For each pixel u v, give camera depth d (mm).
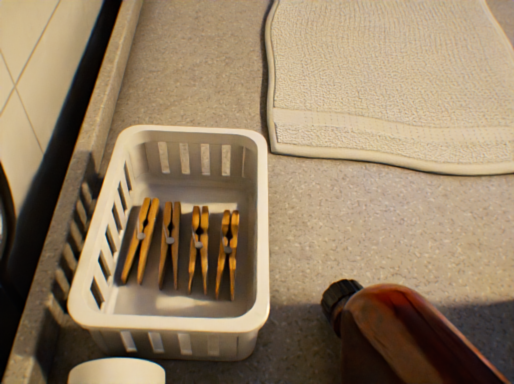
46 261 286
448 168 394
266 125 429
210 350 280
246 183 370
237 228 330
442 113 448
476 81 489
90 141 361
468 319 305
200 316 295
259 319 235
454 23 571
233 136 332
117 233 311
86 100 534
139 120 426
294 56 502
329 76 481
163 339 251
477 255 340
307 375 275
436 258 337
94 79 567
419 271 329
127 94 451
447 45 536
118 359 226
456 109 454
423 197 377
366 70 492
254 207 340
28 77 347
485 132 431
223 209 355
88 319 230
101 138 384
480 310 310
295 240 342
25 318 260
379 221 358
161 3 581
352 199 372
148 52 504
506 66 509
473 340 295
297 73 481
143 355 271
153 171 364
